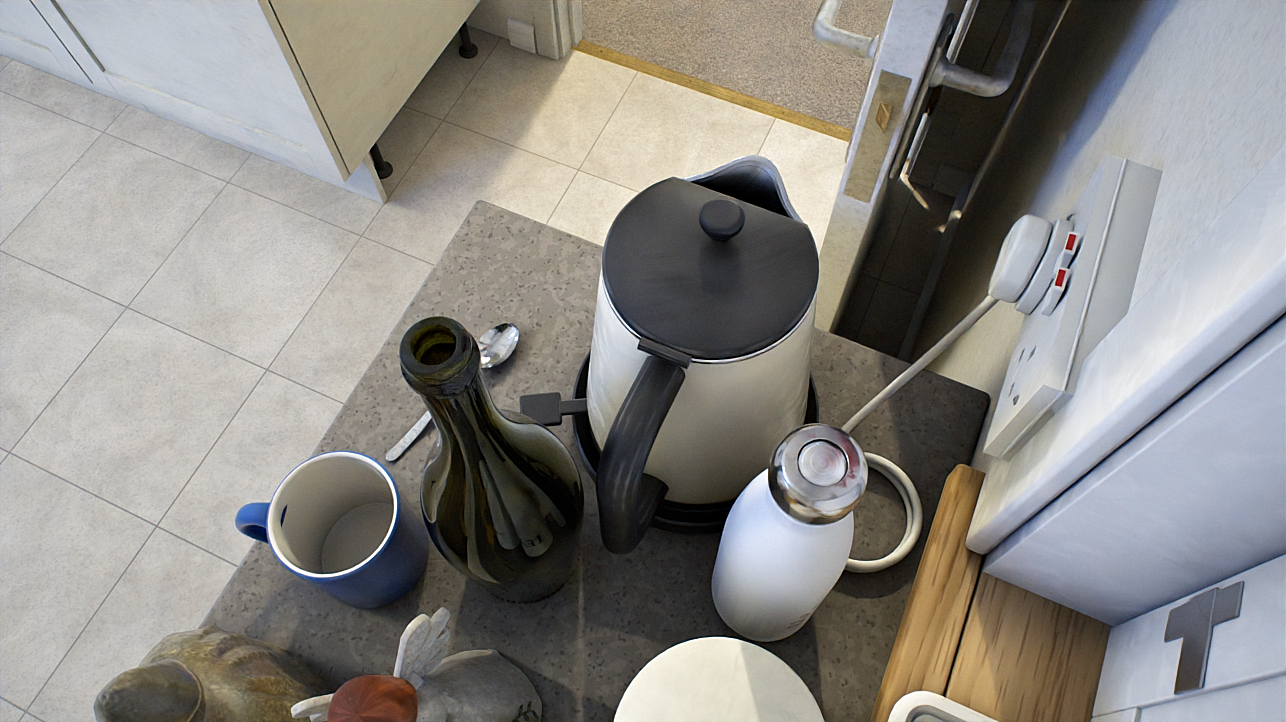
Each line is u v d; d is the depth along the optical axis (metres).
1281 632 0.343
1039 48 1.510
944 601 0.512
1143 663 0.443
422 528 0.627
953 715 0.472
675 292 0.480
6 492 1.622
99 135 1.987
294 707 0.431
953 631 0.505
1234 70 0.422
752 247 0.492
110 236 1.867
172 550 1.572
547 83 2.044
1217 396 0.305
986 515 0.497
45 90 2.047
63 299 1.801
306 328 1.767
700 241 0.493
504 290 0.741
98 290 1.809
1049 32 1.444
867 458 0.659
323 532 0.637
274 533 0.557
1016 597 0.513
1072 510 0.414
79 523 1.595
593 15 2.138
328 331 1.763
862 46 0.729
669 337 0.473
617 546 0.544
